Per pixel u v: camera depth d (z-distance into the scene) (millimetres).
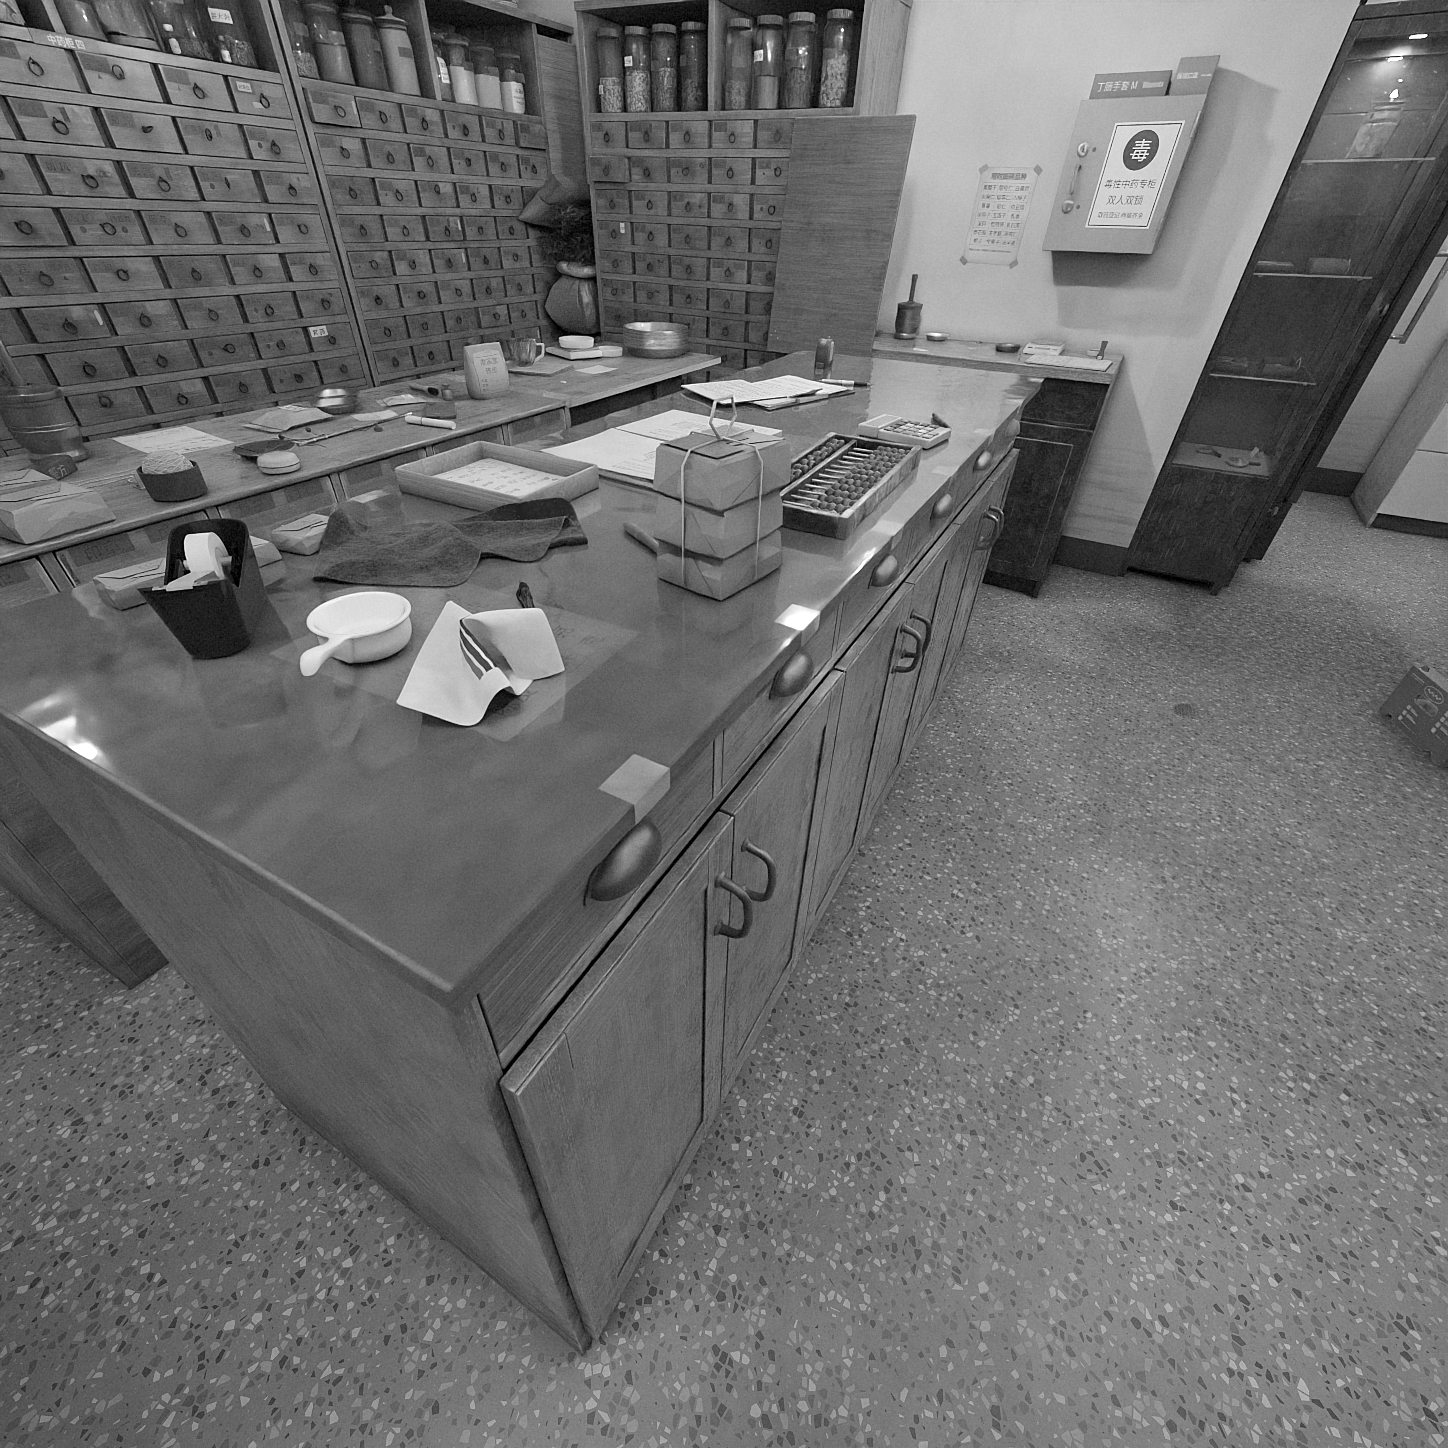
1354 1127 1270
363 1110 824
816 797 1084
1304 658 2607
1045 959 1527
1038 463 2669
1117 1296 1062
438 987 391
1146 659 2575
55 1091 1262
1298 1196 1178
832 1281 1063
